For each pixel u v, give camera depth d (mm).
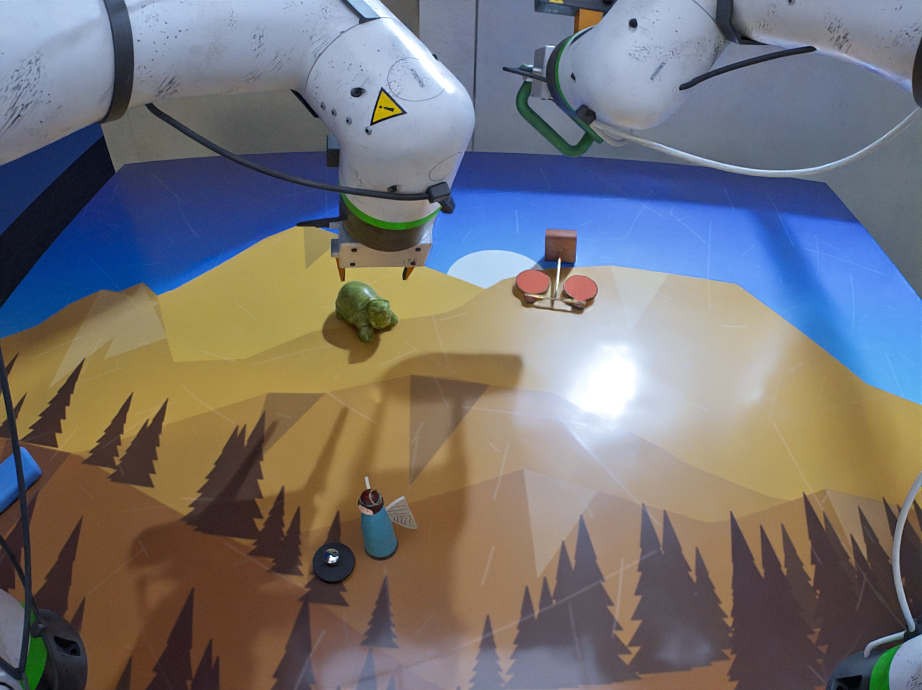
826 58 1165
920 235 1501
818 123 1295
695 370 800
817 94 1238
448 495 655
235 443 702
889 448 685
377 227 498
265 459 686
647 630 532
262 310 890
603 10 562
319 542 607
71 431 702
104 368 793
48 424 708
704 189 1203
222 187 1195
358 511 638
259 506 637
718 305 908
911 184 1379
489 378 789
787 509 627
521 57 1261
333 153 580
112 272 973
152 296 918
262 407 747
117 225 1097
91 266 990
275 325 865
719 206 1150
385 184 427
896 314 902
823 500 633
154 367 796
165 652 498
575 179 1210
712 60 425
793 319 886
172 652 499
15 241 2534
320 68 392
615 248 1020
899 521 370
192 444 698
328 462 686
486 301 907
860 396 758
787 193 1217
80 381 771
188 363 804
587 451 700
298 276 954
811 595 542
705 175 1254
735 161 1409
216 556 587
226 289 930
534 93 645
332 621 541
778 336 854
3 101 226
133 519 612
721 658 502
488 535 618
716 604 547
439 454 697
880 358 818
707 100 1295
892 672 388
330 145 578
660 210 1125
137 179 1251
